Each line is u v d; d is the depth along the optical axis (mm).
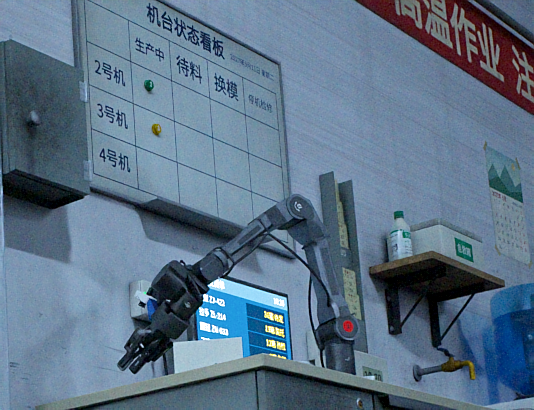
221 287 3213
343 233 4002
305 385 2600
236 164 3633
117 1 3340
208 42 3628
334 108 4135
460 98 4881
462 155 4810
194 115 3517
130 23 3367
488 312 4756
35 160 2836
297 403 2567
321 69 4113
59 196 3007
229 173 3599
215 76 3626
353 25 4327
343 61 4232
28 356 2896
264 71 3828
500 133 5114
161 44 3456
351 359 2906
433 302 4390
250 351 3262
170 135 3419
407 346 4242
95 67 3226
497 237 4923
